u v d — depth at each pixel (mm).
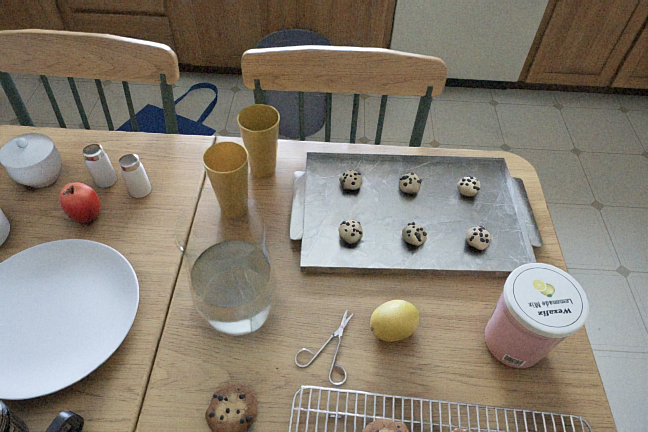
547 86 2348
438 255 829
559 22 1995
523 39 2063
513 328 640
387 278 799
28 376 670
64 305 742
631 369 1498
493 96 2328
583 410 675
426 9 1980
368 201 900
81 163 942
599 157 2084
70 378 660
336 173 942
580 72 2180
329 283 790
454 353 722
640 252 1776
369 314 758
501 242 850
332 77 952
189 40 2138
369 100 2282
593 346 1542
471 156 985
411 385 690
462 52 2124
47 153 857
